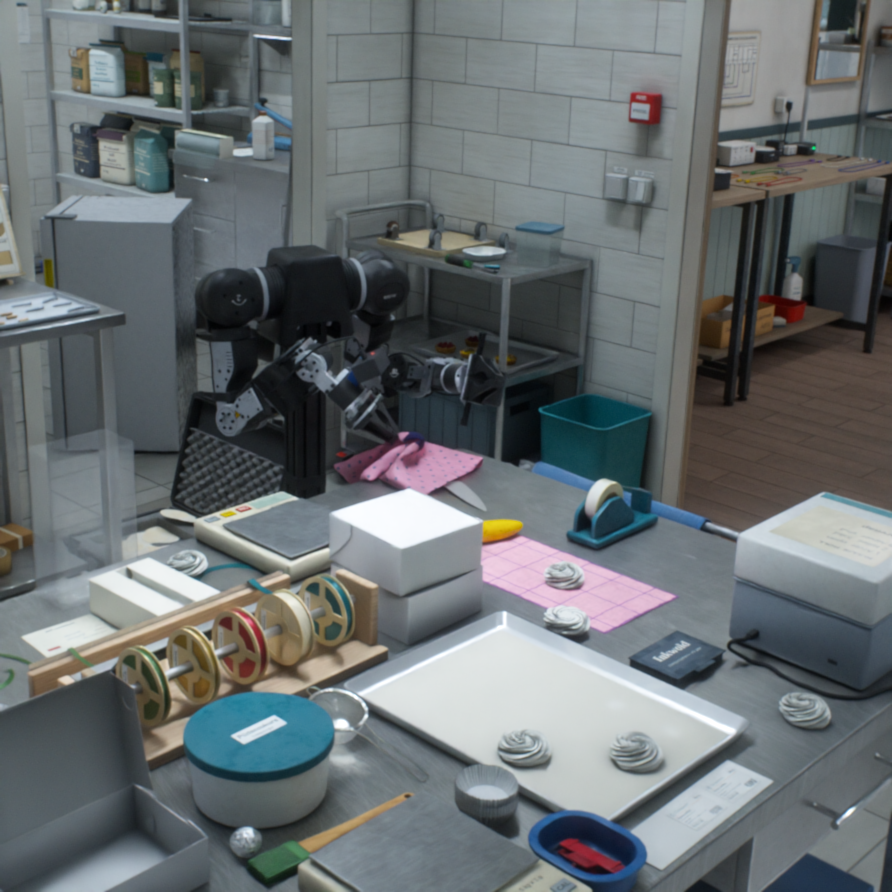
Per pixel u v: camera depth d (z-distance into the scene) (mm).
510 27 4449
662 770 1574
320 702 1697
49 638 1831
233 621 1664
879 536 1836
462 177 4729
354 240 4635
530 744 1575
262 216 5953
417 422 4614
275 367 2422
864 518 1895
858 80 7098
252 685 1699
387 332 2708
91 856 1399
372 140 4730
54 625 1866
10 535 3862
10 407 3879
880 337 6936
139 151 6806
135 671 1576
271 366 2421
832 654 1770
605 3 4180
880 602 1722
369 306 2616
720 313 6387
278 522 2111
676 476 4471
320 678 1720
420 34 4723
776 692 1754
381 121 4739
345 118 4616
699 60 3996
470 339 4631
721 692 1750
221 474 4236
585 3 4230
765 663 1814
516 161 4549
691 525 2309
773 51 6447
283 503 2204
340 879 1315
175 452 5083
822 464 5167
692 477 4997
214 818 1456
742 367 5838
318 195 4603
